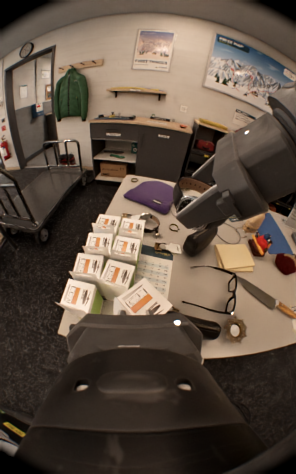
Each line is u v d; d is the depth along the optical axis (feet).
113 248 1.161
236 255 1.701
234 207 0.331
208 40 1.993
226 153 0.354
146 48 2.627
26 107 5.291
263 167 0.276
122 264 1.088
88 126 5.418
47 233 4.143
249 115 4.158
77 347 0.239
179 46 2.454
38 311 2.922
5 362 1.759
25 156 7.394
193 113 4.695
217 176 0.337
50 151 9.007
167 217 2.040
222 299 1.401
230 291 1.385
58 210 5.159
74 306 0.840
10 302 2.807
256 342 1.110
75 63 2.871
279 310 1.342
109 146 6.131
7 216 3.200
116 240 1.214
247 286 1.499
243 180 0.288
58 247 4.189
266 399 1.858
